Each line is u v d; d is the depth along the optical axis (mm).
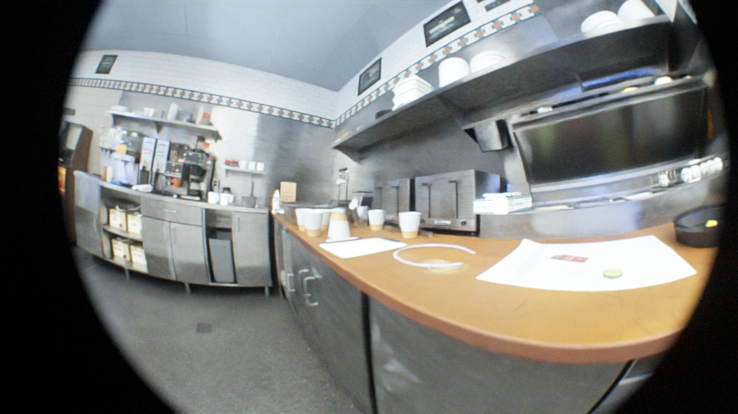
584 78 589
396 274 316
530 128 574
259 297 1235
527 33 824
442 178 788
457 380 141
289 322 998
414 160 1450
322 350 503
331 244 515
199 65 1477
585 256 223
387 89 1856
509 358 112
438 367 170
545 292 166
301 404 292
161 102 1108
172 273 685
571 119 457
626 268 110
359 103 2275
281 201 1696
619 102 301
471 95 992
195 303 699
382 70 1988
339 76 2514
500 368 112
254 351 556
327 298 465
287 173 2265
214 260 1062
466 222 671
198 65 1466
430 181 835
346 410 319
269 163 2123
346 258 397
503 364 113
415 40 1625
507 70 736
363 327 325
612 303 73
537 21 760
